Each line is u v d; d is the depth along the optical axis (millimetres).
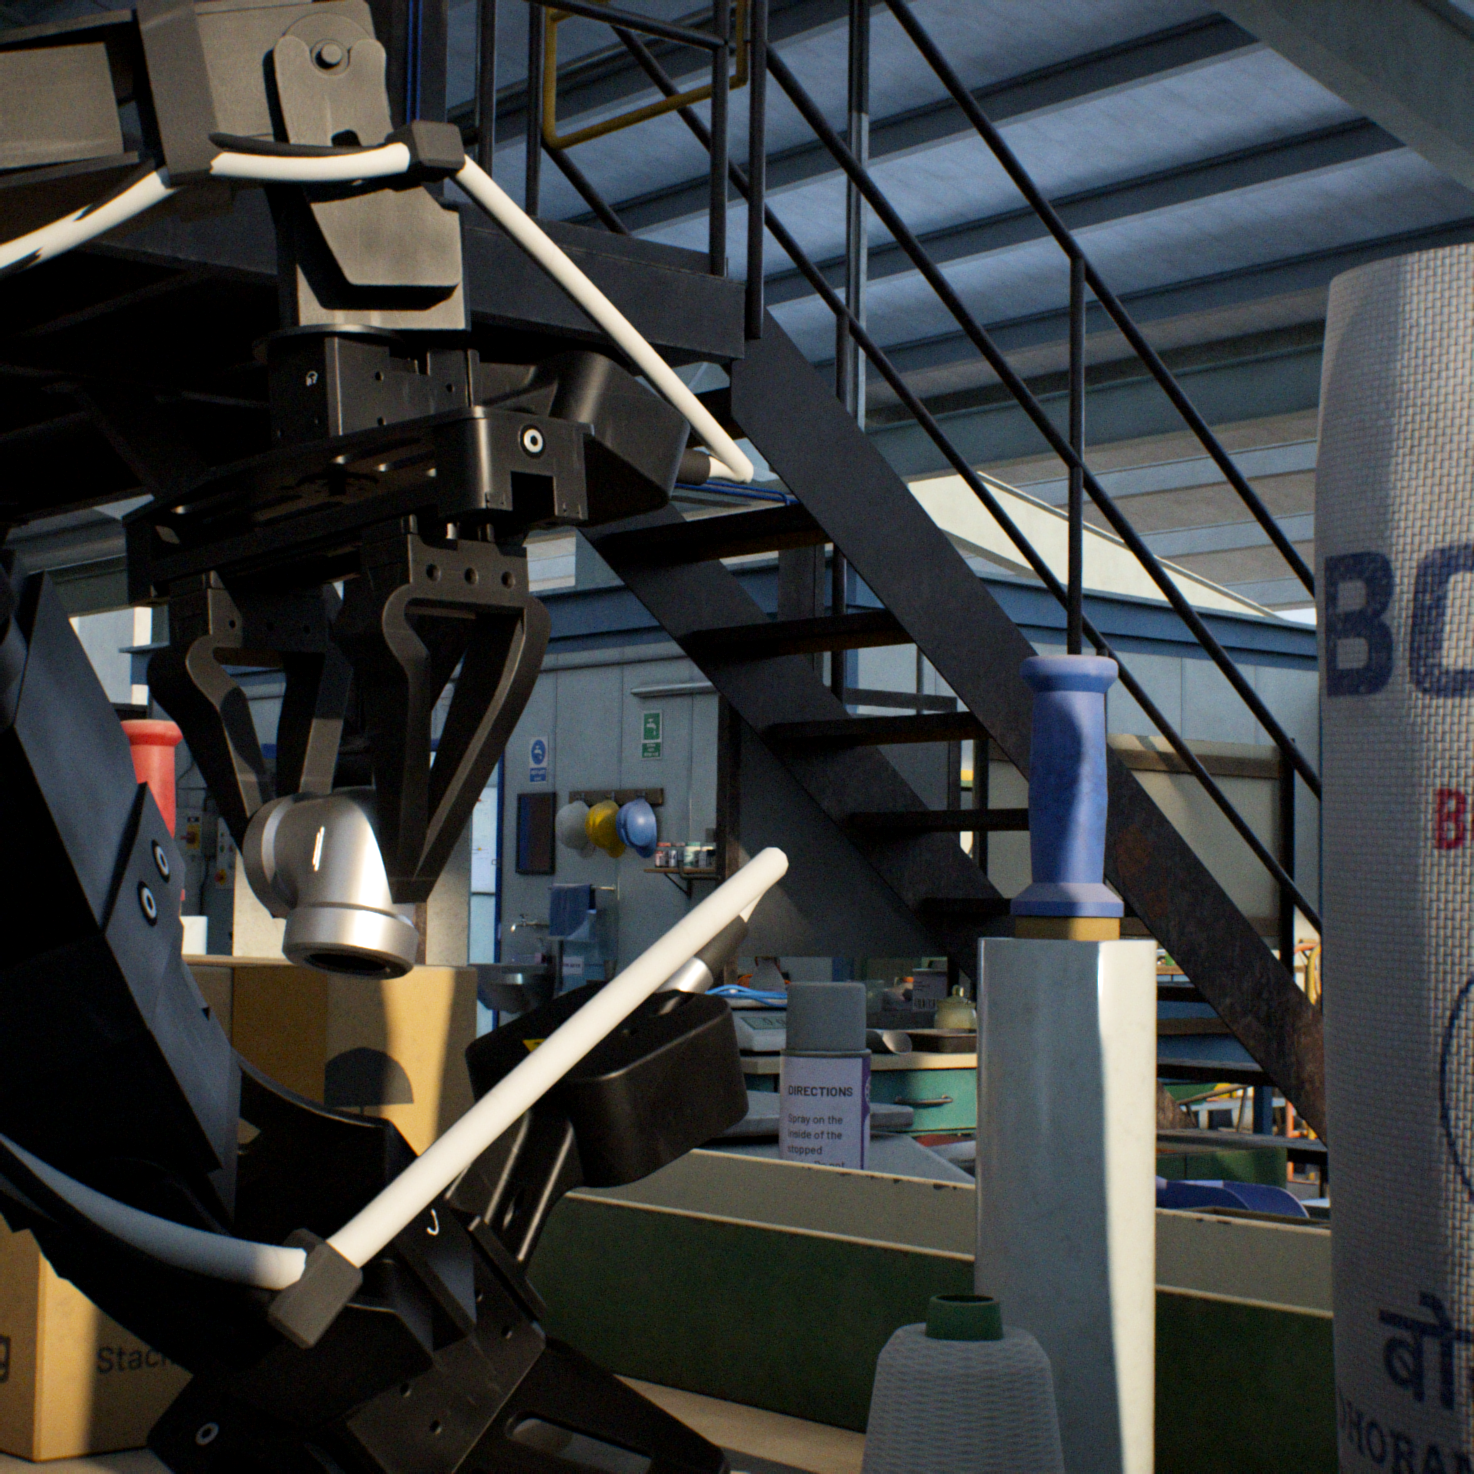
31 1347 1104
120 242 4396
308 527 687
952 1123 5597
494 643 686
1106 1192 1121
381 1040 1219
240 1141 1165
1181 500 21198
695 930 580
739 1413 1486
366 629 654
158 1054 468
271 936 5915
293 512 751
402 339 708
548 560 26669
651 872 13808
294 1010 1187
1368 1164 811
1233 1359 1244
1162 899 5948
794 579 6394
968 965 6564
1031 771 1165
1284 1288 1539
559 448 663
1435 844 797
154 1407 1133
